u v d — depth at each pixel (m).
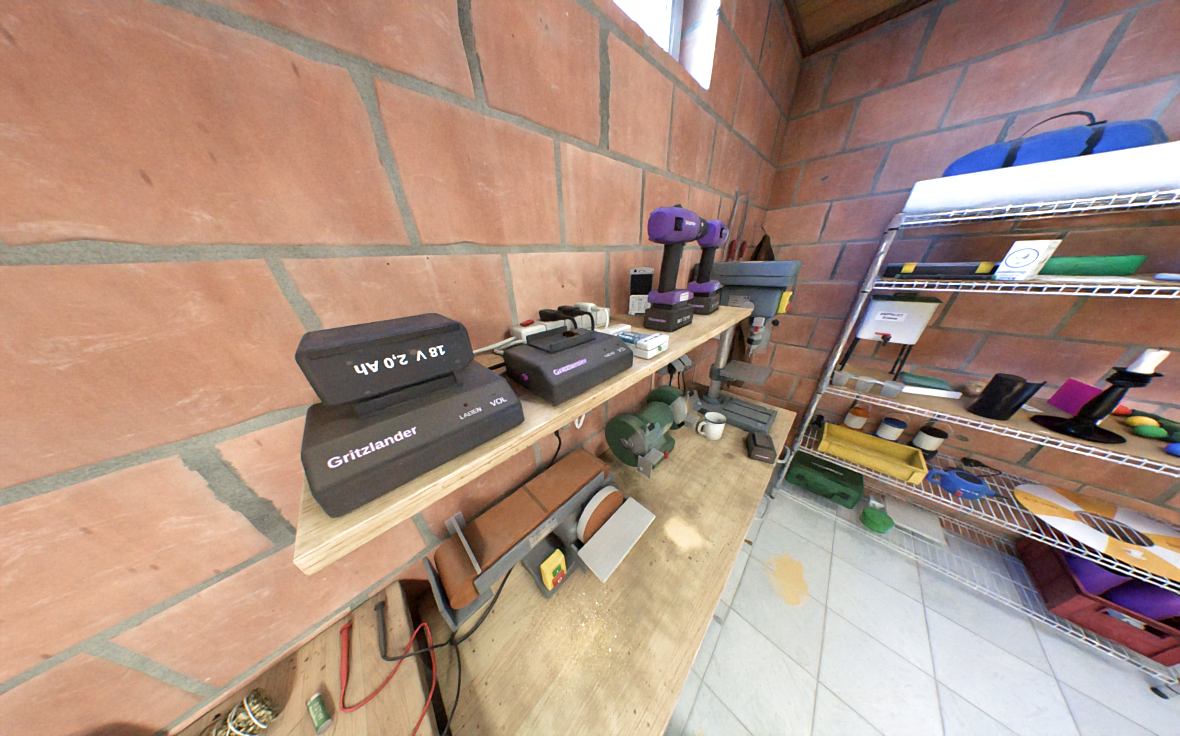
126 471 0.263
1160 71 0.745
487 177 0.418
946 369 1.213
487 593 0.462
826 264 1.384
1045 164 0.722
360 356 0.184
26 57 0.185
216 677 0.363
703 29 0.730
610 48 0.504
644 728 0.393
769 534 1.414
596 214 0.603
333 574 0.432
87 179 0.211
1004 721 0.828
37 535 0.240
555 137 0.481
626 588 0.562
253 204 0.270
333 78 0.282
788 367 1.675
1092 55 0.797
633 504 0.645
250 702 0.340
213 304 0.271
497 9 0.365
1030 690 0.883
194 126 0.236
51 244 0.209
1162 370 0.877
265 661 0.402
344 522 0.173
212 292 0.269
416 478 0.206
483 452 0.231
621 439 0.826
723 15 0.716
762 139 1.153
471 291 0.455
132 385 0.252
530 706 0.418
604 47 0.495
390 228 0.352
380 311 0.373
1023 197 0.754
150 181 0.229
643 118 0.618
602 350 0.349
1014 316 1.042
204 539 0.316
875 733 0.819
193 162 0.240
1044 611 1.068
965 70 0.946
